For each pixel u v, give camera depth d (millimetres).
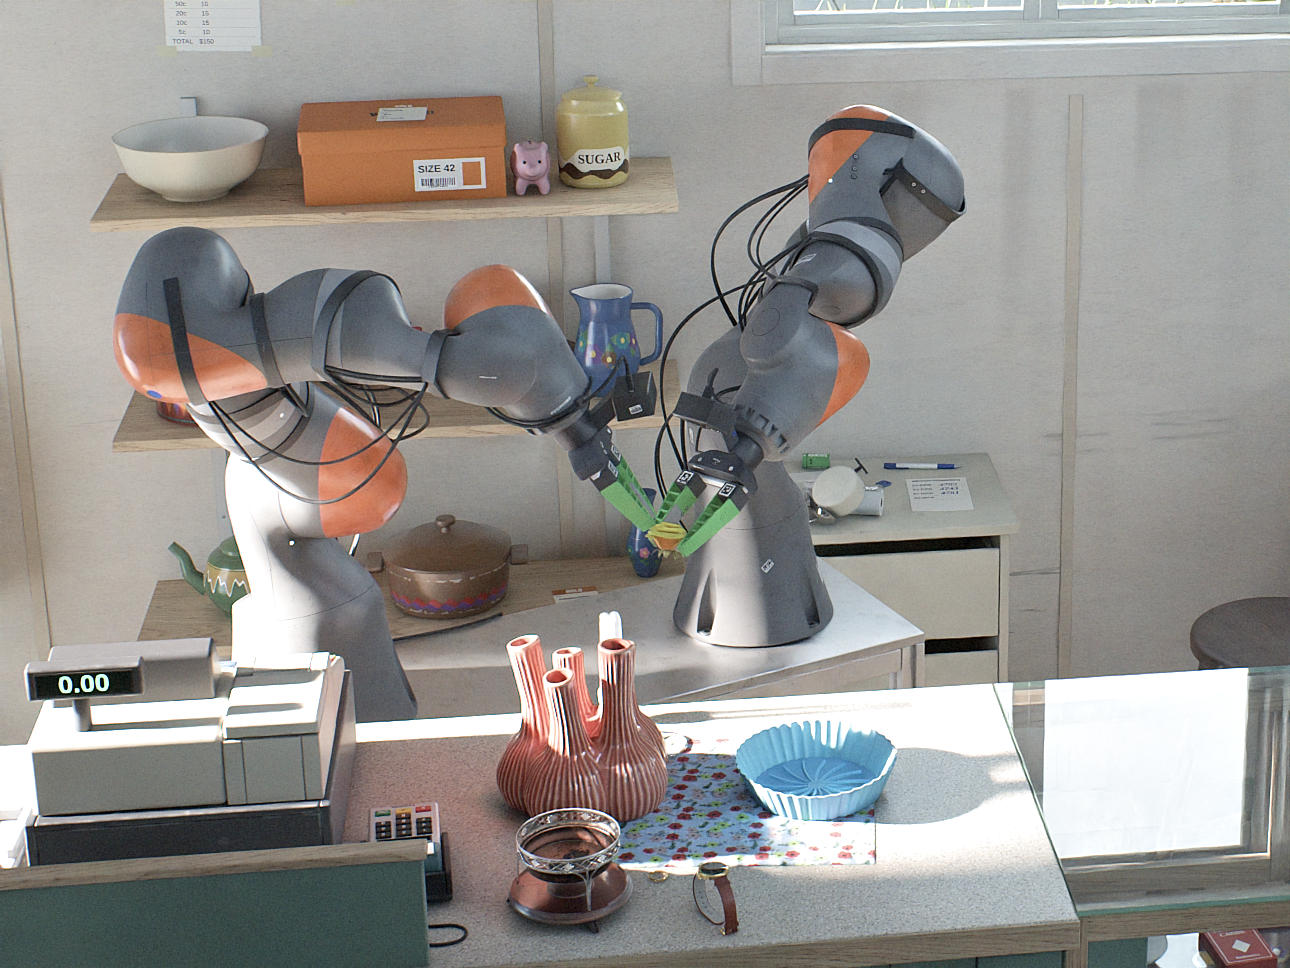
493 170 4134
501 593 4402
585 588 4476
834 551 4639
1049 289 4607
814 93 4429
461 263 4420
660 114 4397
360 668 3527
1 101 4215
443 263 4415
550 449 4548
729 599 3843
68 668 2861
